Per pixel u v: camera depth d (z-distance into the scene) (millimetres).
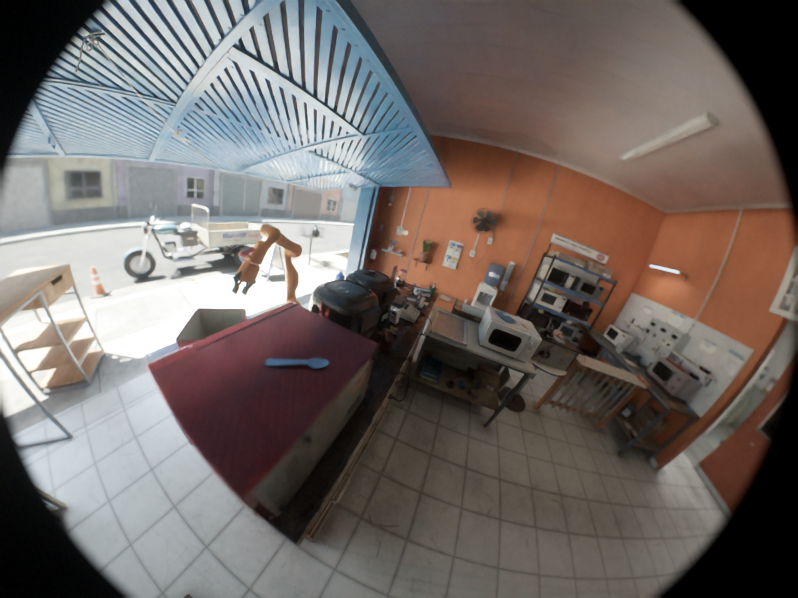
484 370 1857
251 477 191
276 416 295
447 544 709
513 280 3220
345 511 825
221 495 669
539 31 670
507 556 615
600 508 780
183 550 335
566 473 1135
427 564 601
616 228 2264
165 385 249
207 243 2864
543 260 2916
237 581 331
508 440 1484
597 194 2263
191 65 381
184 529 422
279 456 235
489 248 3236
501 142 2563
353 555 608
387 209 3725
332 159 1840
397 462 1200
